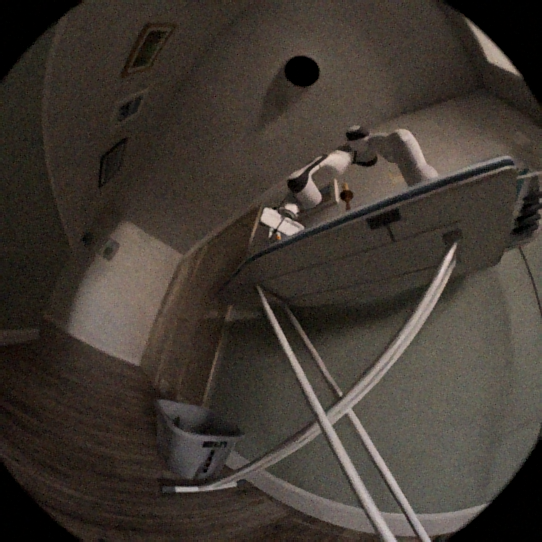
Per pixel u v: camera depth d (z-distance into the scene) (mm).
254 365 914
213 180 2020
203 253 2615
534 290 155
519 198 137
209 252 2458
